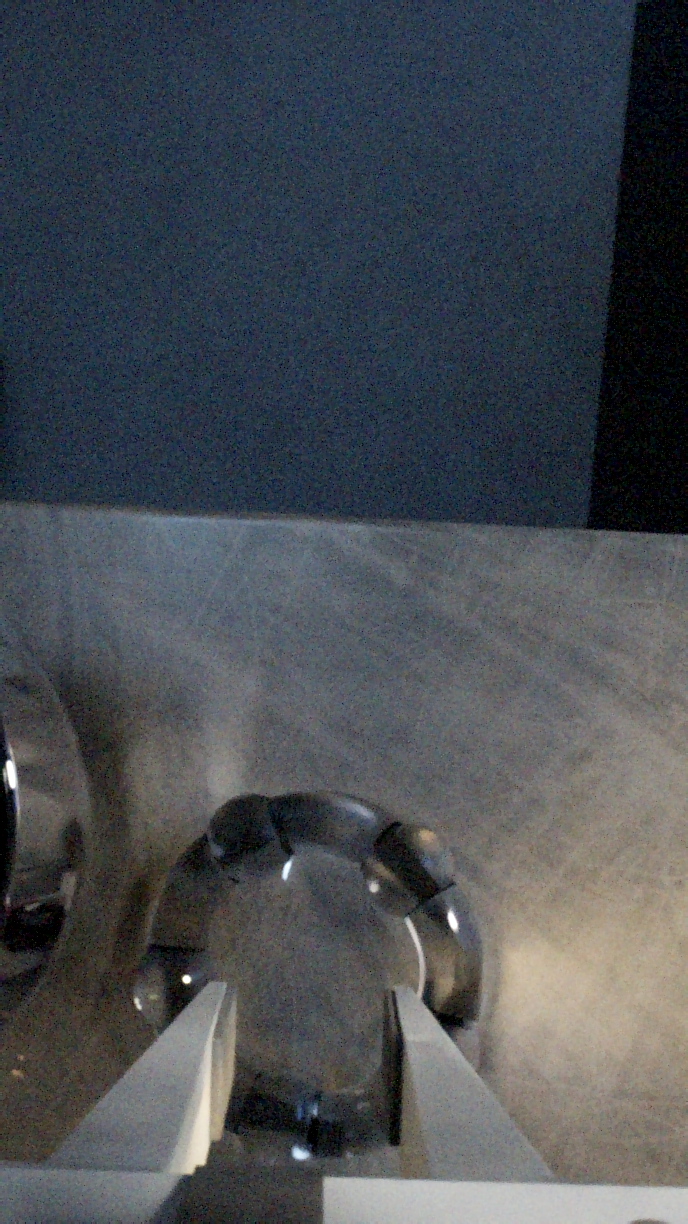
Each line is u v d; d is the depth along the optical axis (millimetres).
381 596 312
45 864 266
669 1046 279
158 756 324
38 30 1474
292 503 1303
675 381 1196
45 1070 323
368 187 1322
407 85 1324
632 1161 278
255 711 318
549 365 1240
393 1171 293
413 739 305
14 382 1422
